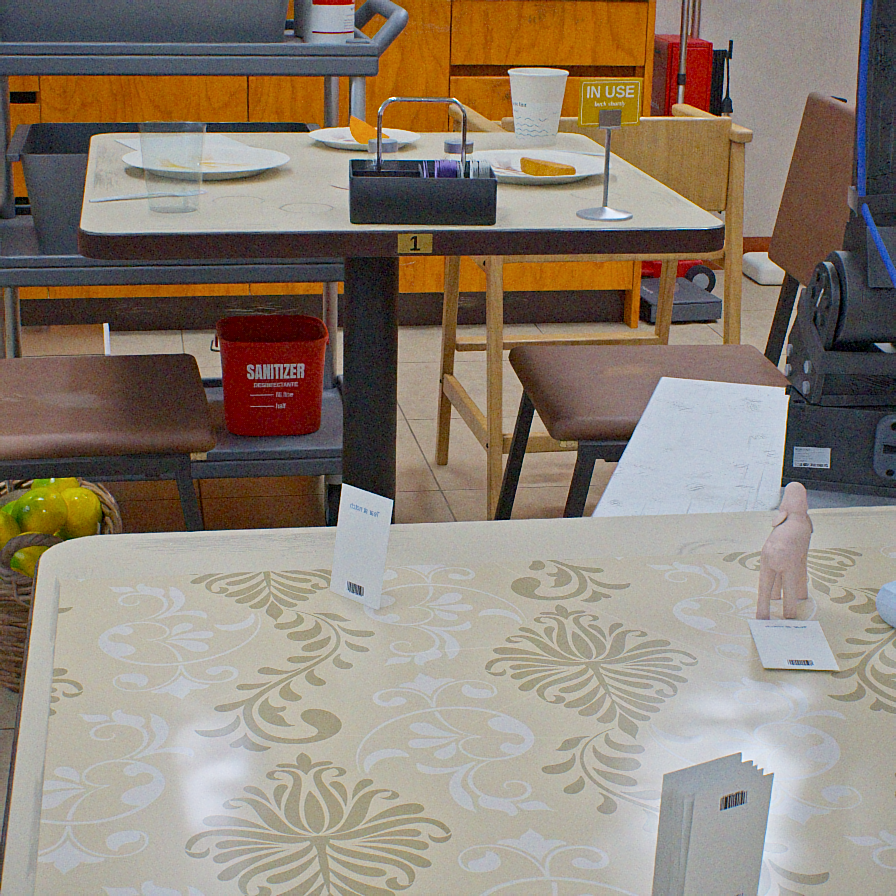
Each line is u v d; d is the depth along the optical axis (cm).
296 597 103.0
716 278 529.0
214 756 84.6
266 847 77.0
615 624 100.5
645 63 448.5
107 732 86.7
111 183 230.1
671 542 113.1
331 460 310.4
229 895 73.3
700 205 315.6
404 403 400.5
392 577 106.2
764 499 134.8
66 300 450.0
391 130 271.0
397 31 294.7
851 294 129.2
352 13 299.3
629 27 445.2
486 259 310.0
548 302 471.2
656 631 99.7
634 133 309.2
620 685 93.0
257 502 337.2
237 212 213.4
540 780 83.2
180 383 249.0
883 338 131.6
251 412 318.3
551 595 104.2
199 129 329.6
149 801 80.5
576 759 85.2
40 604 101.4
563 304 472.0
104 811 79.5
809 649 96.9
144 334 452.2
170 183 231.0
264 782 82.4
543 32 442.1
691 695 92.1
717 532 115.0
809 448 136.3
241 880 74.4
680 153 311.9
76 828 78.0
